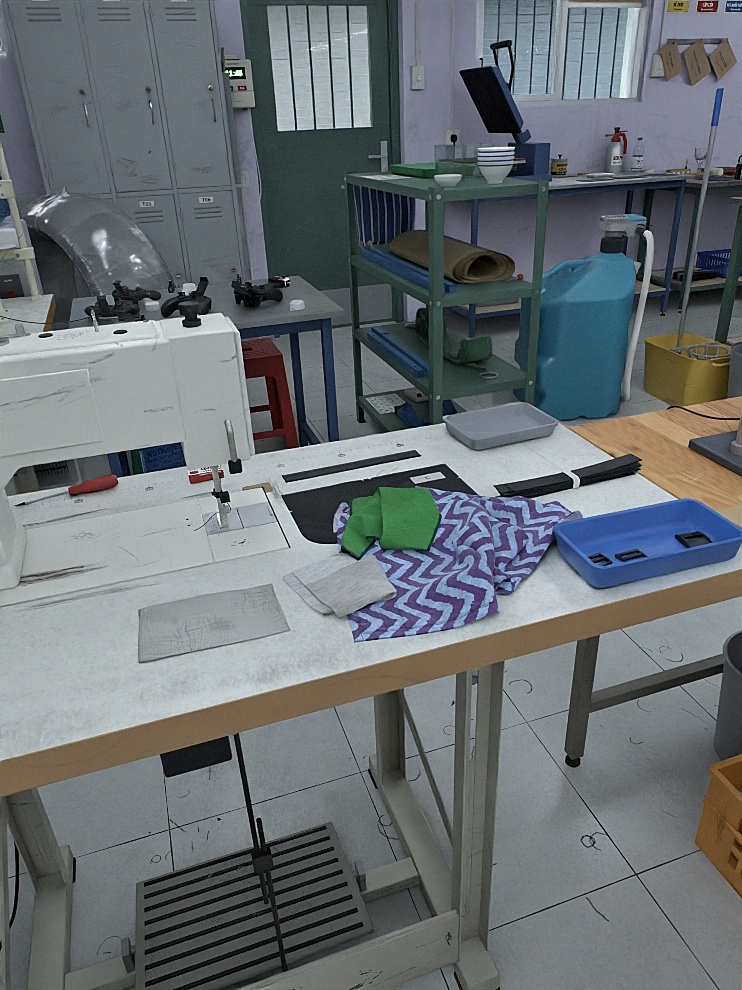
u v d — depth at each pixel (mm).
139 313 2257
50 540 951
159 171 3547
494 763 969
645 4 4454
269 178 4238
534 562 844
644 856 1349
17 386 764
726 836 1277
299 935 1124
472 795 1015
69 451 814
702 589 829
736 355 2992
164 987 1062
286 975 1021
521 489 993
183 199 3636
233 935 1134
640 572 812
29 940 1251
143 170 3523
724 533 869
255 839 953
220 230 3755
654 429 1206
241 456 889
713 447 1097
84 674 718
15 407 772
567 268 3198
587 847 1369
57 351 772
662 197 5020
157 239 3676
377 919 1262
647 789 1480
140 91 3379
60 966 1162
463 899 1121
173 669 720
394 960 1083
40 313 2130
